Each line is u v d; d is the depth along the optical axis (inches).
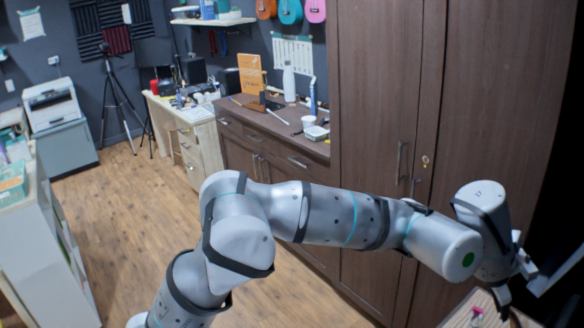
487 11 31.92
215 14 104.35
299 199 22.40
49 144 126.82
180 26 146.54
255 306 76.10
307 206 22.27
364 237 24.14
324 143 67.16
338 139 58.21
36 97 119.86
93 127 155.71
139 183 128.41
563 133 32.78
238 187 21.69
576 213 46.13
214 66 131.69
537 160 32.69
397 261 56.27
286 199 22.63
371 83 48.66
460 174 41.72
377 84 47.84
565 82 27.80
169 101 114.37
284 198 22.70
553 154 32.17
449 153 42.08
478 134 37.93
